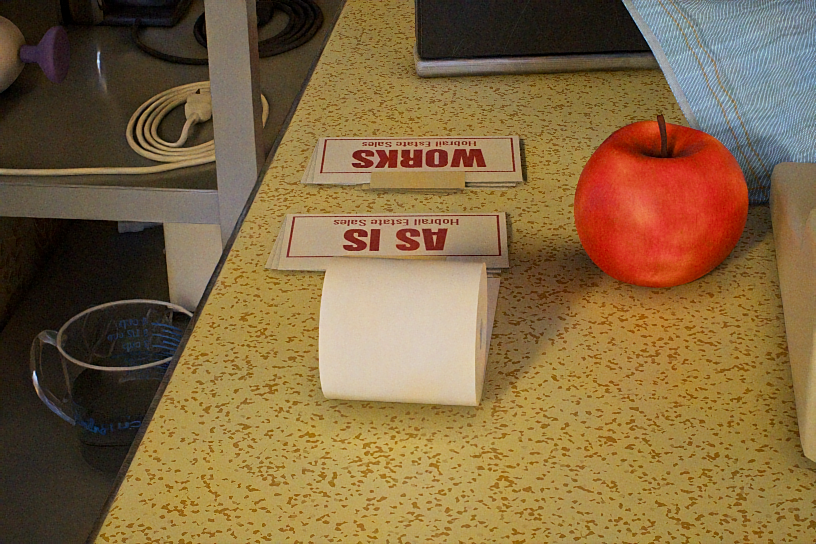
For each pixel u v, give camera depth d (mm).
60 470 1735
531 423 666
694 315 738
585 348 715
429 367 648
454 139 898
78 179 1417
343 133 914
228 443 658
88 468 1737
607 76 978
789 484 628
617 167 736
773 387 686
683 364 703
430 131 915
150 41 1697
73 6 1717
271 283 770
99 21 1729
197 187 1400
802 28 861
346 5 1093
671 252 734
